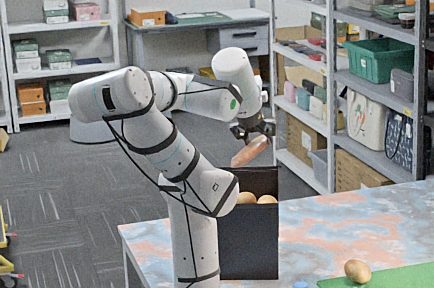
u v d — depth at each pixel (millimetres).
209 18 7446
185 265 2352
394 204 3161
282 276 2631
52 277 4531
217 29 7385
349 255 2754
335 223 3013
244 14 7488
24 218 5364
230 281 2614
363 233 2918
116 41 7269
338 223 3012
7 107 7171
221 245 2586
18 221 5320
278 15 8016
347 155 4891
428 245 2801
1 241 4365
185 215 2330
